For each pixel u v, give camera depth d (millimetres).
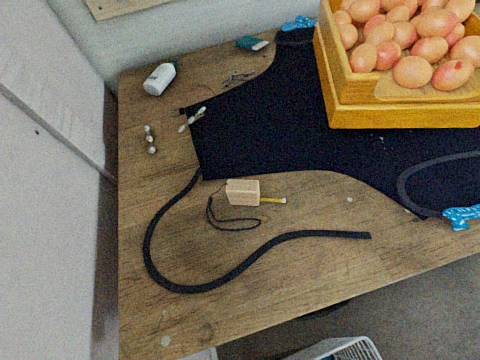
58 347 288
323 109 491
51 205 348
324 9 463
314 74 555
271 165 431
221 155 448
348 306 969
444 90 345
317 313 381
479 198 350
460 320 899
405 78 343
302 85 540
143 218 407
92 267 393
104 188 511
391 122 384
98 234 438
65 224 364
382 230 345
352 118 384
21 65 357
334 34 396
